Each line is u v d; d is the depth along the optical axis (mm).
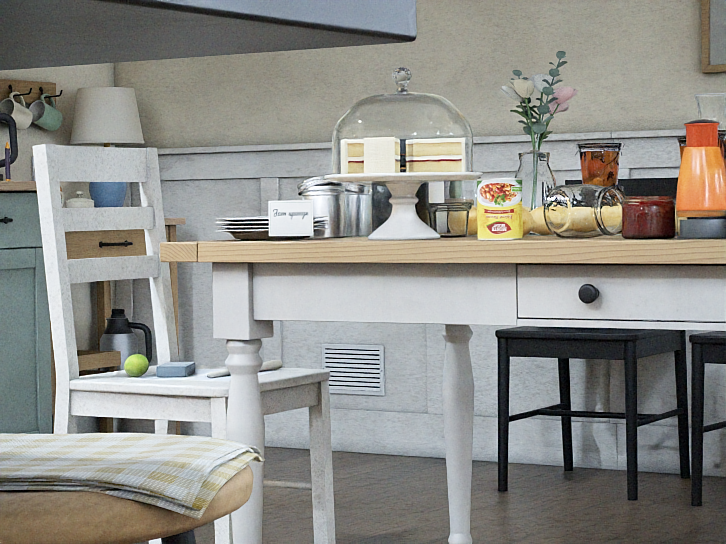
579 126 5679
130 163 4194
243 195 6347
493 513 4883
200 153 6421
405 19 892
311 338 6222
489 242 3034
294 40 883
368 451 6104
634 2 5569
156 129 6539
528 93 3575
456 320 3127
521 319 3064
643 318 2947
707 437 5480
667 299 2925
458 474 4056
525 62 5768
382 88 6044
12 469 1073
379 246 3145
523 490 5265
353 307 3234
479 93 5857
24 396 5561
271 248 3262
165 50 927
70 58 967
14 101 6089
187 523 1066
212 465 1101
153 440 1203
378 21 871
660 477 5471
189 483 1060
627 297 2961
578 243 2950
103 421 6513
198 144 6444
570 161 5682
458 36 5889
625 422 5619
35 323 5598
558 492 5219
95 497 1032
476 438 5889
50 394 5645
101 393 3875
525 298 3056
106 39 862
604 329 5185
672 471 5543
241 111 6343
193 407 3765
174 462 1094
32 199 5573
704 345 4926
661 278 2929
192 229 6467
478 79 5857
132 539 1043
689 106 5489
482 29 5843
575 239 3065
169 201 6515
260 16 790
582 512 4876
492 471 5648
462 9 5878
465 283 3116
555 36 5711
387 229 3265
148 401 3818
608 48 5619
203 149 6392
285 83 6244
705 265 2890
